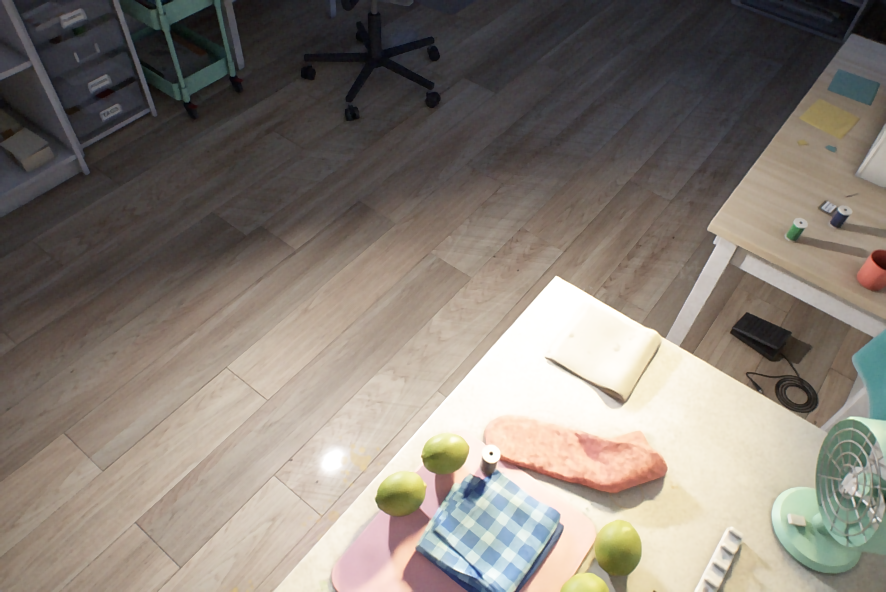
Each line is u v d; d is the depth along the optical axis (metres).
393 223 2.422
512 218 2.462
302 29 3.200
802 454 1.034
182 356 2.035
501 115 2.844
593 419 1.057
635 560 0.876
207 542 1.695
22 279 2.195
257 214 2.422
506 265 2.317
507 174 2.611
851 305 1.373
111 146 2.621
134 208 2.416
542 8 3.413
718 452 1.030
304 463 1.837
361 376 2.017
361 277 2.257
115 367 2.002
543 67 3.082
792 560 0.932
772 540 0.948
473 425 1.042
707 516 0.966
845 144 1.601
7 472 1.788
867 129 1.641
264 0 3.353
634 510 0.968
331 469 1.829
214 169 2.563
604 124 2.834
